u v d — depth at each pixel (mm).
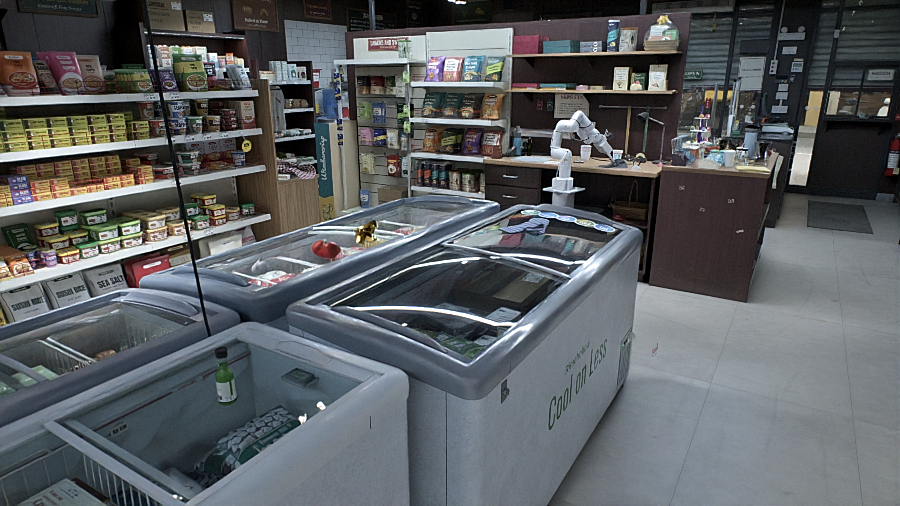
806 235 5511
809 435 2461
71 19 5076
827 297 3980
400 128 5710
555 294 1837
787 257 4852
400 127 5709
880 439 2432
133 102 3438
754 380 2905
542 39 4572
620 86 4361
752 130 4146
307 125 7253
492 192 4714
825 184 7280
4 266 2728
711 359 3122
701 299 3955
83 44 5190
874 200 7018
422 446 1484
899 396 2755
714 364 3068
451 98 5197
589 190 4825
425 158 5642
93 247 3059
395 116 5707
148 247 3280
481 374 1368
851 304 3857
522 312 2152
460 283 2442
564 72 4705
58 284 3034
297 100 6995
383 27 8657
